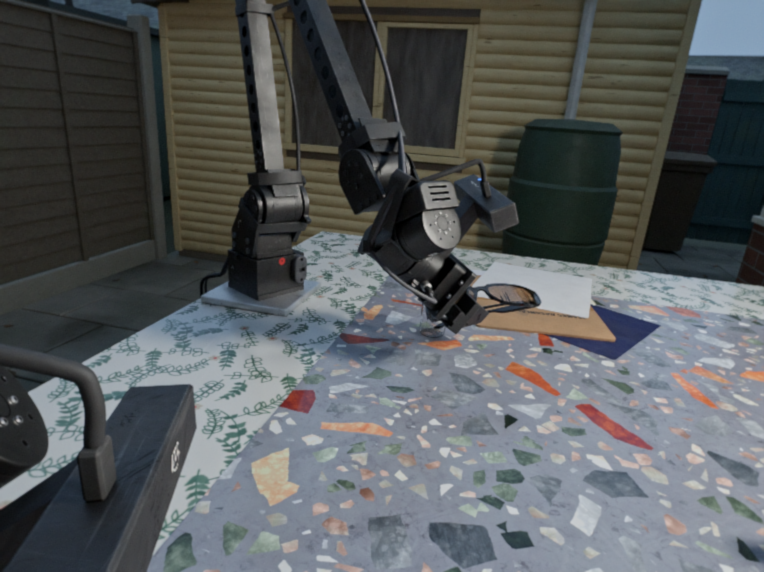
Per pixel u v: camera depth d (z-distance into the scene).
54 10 2.873
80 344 2.548
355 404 0.561
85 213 3.295
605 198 2.631
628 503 0.441
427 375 0.636
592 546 0.393
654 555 0.389
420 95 3.238
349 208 3.601
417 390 0.599
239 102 3.565
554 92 3.028
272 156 0.767
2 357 0.144
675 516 0.430
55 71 2.939
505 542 0.391
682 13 2.765
